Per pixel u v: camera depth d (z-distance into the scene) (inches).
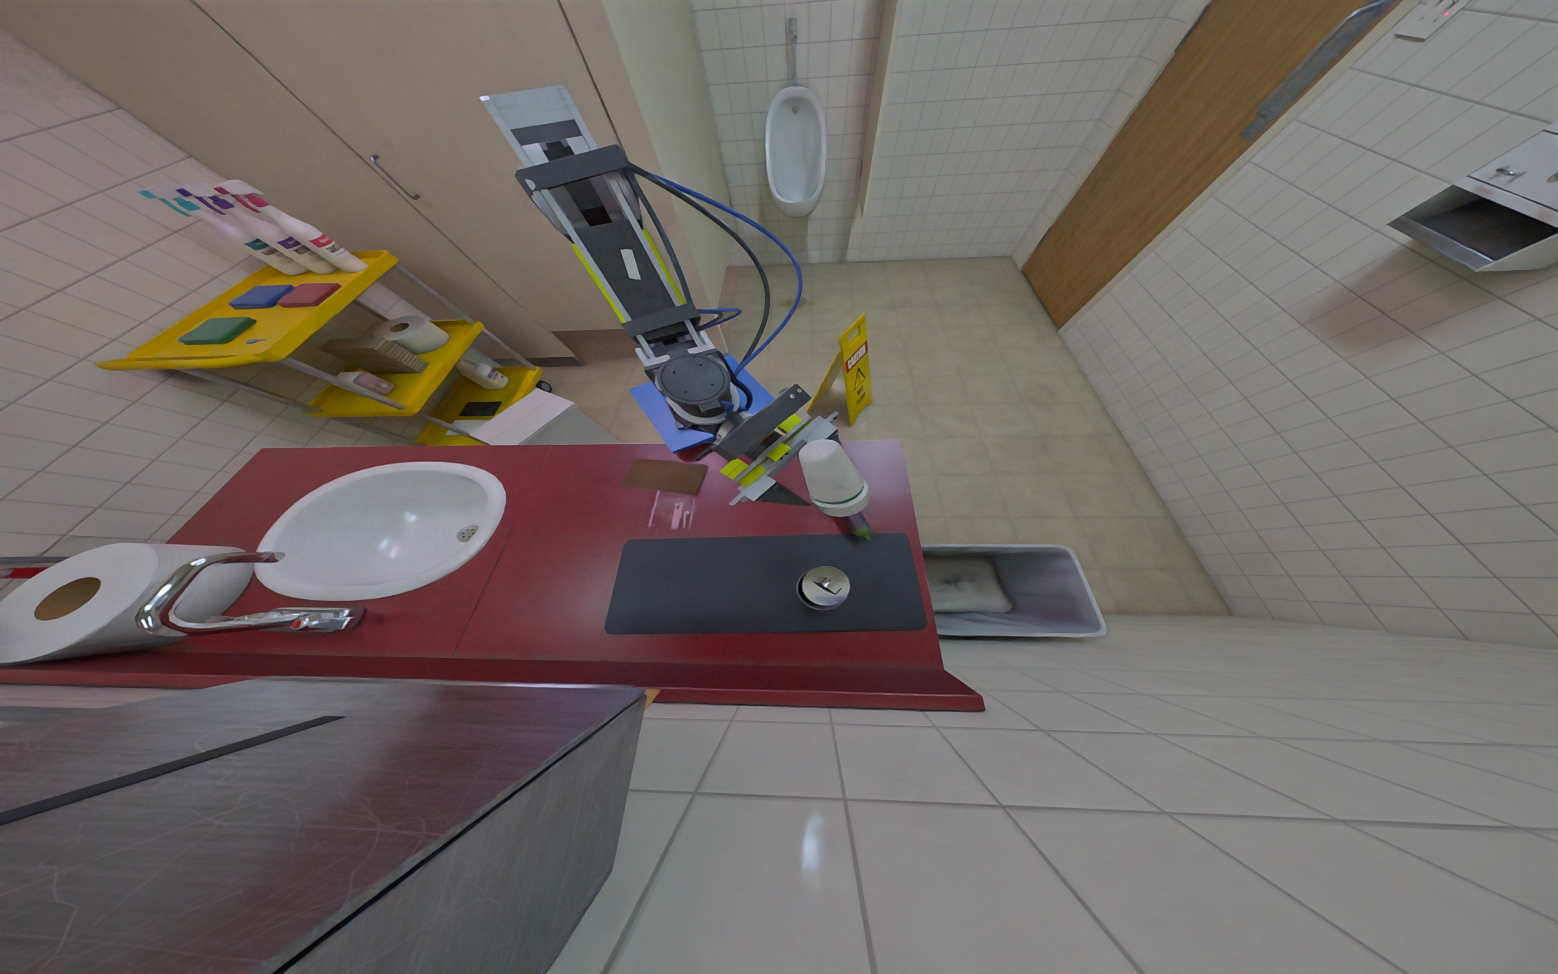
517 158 38.42
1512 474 27.13
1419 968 4.62
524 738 5.11
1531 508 26.43
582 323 64.02
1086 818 7.41
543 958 4.39
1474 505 28.68
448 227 46.24
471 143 37.10
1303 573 38.57
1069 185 72.13
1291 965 4.64
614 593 19.39
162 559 18.53
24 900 2.57
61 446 31.63
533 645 18.27
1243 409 43.75
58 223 31.57
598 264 10.80
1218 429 46.41
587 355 79.20
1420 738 11.21
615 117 34.84
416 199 42.03
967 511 54.42
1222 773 9.13
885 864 6.20
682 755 9.81
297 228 37.21
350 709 6.11
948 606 36.65
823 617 18.20
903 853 6.44
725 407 11.54
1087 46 55.78
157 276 36.39
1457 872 6.13
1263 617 41.97
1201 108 48.19
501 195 42.23
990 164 71.97
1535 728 12.02
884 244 89.70
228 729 5.31
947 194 77.74
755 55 57.04
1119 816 7.48
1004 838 6.83
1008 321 78.34
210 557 15.81
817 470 11.48
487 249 49.38
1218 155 46.25
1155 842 6.76
